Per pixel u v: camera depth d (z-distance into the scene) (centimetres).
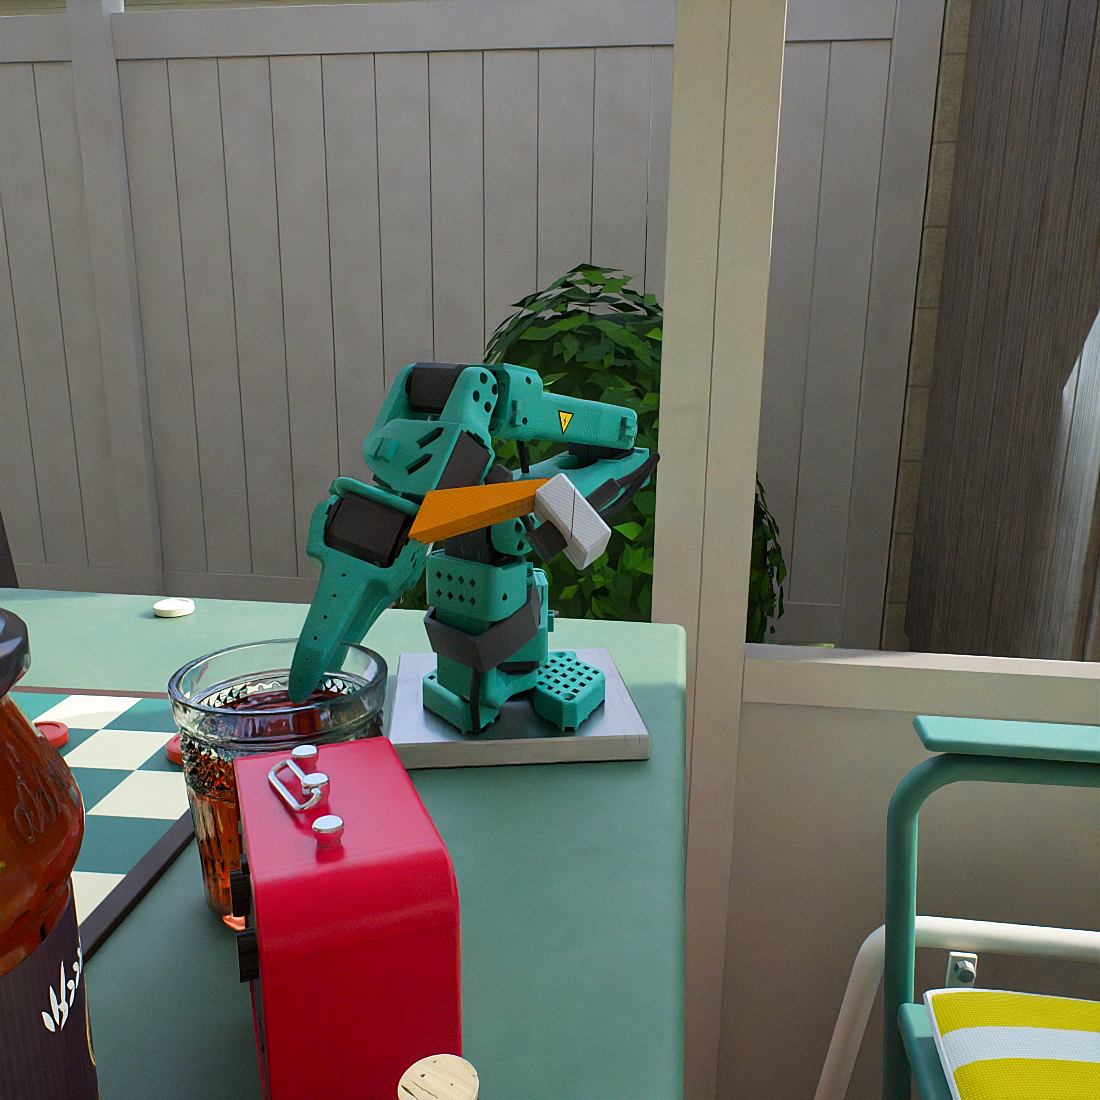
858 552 265.6
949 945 87.9
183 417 288.9
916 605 253.2
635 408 171.9
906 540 260.5
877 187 246.5
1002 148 199.3
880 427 256.7
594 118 252.2
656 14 243.2
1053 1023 71.9
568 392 176.2
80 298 284.3
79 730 54.8
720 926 106.7
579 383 176.3
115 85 266.1
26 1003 18.0
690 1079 112.2
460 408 43.3
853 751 101.5
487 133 256.8
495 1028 32.7
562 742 52.0
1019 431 181.6
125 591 305.1
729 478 94.5
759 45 84.8
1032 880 102.2
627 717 54.8
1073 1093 64.6
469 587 48.4
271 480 289.8
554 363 177.1
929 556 242.4
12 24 266.7
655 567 97.8
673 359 92.5
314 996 23.6
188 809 46.1
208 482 292.9
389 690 62.6
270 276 274.6
